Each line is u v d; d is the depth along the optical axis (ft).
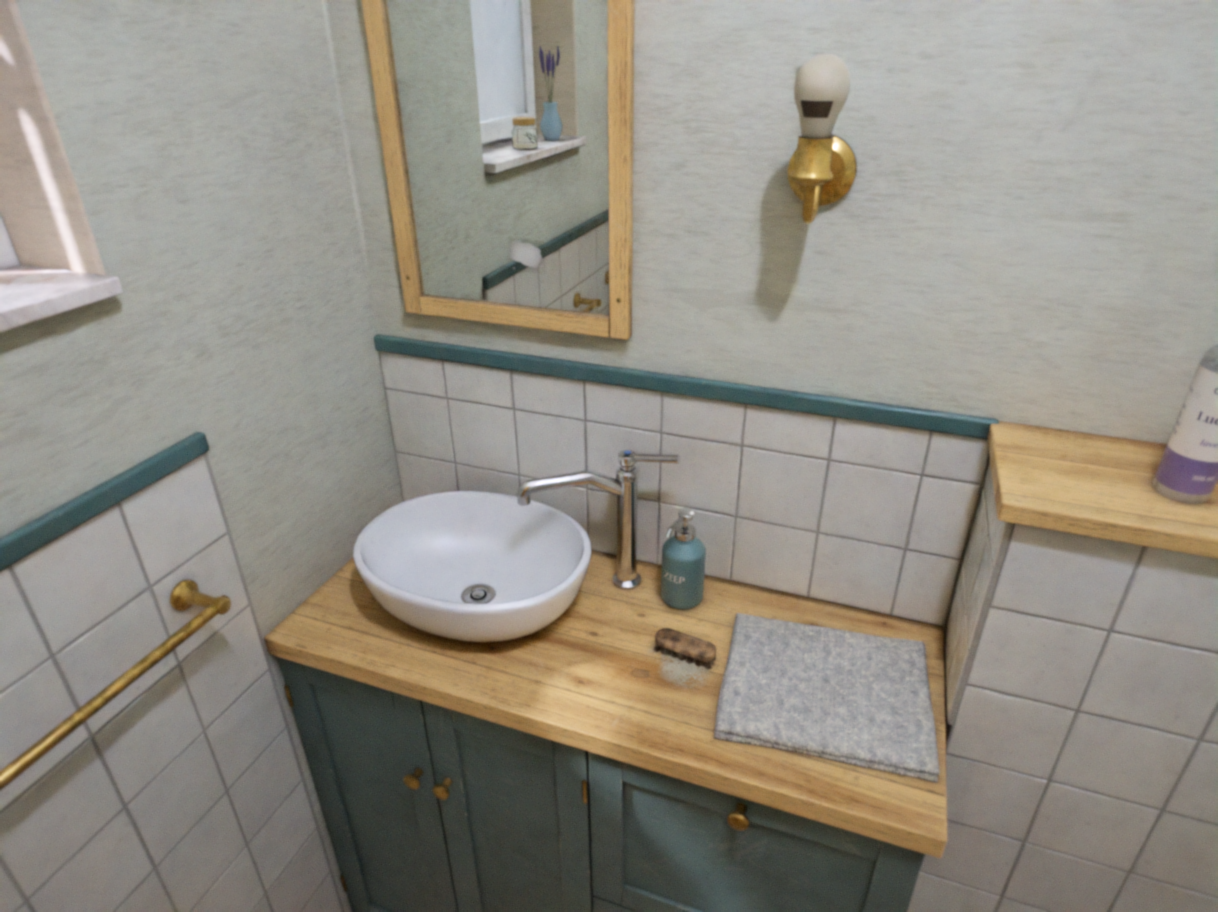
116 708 3.103
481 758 3.790
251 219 3.373
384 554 4.120
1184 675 2.879
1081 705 3.096
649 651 3.770
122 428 2.953
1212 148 2.674
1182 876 3.303
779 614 4.005
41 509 2.710
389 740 4.006
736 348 3.631
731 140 3.213
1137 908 3.469
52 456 2.715
